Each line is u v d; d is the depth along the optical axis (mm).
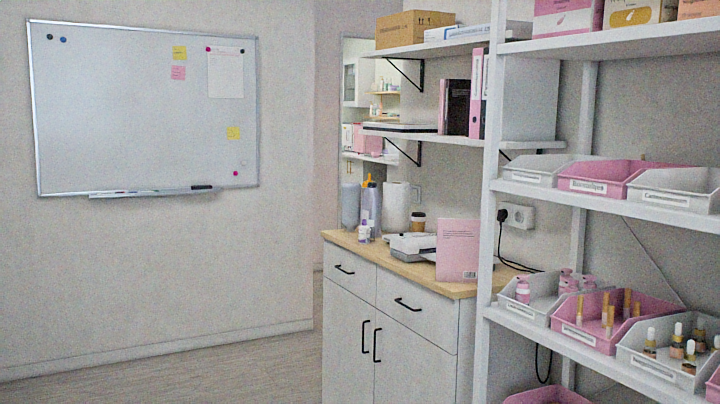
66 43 3172
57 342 3367
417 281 2057
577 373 2036
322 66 5246
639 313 1558
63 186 3257
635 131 1790
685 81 1647
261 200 3791
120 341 3520
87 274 3387
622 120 1827
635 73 1780
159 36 3371
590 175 1617
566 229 2043
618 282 1870
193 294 3676
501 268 2169
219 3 3510
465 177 2514
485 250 1780
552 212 2094
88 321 3425
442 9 2597
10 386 3216
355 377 2549
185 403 3048
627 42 1359
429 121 2726
